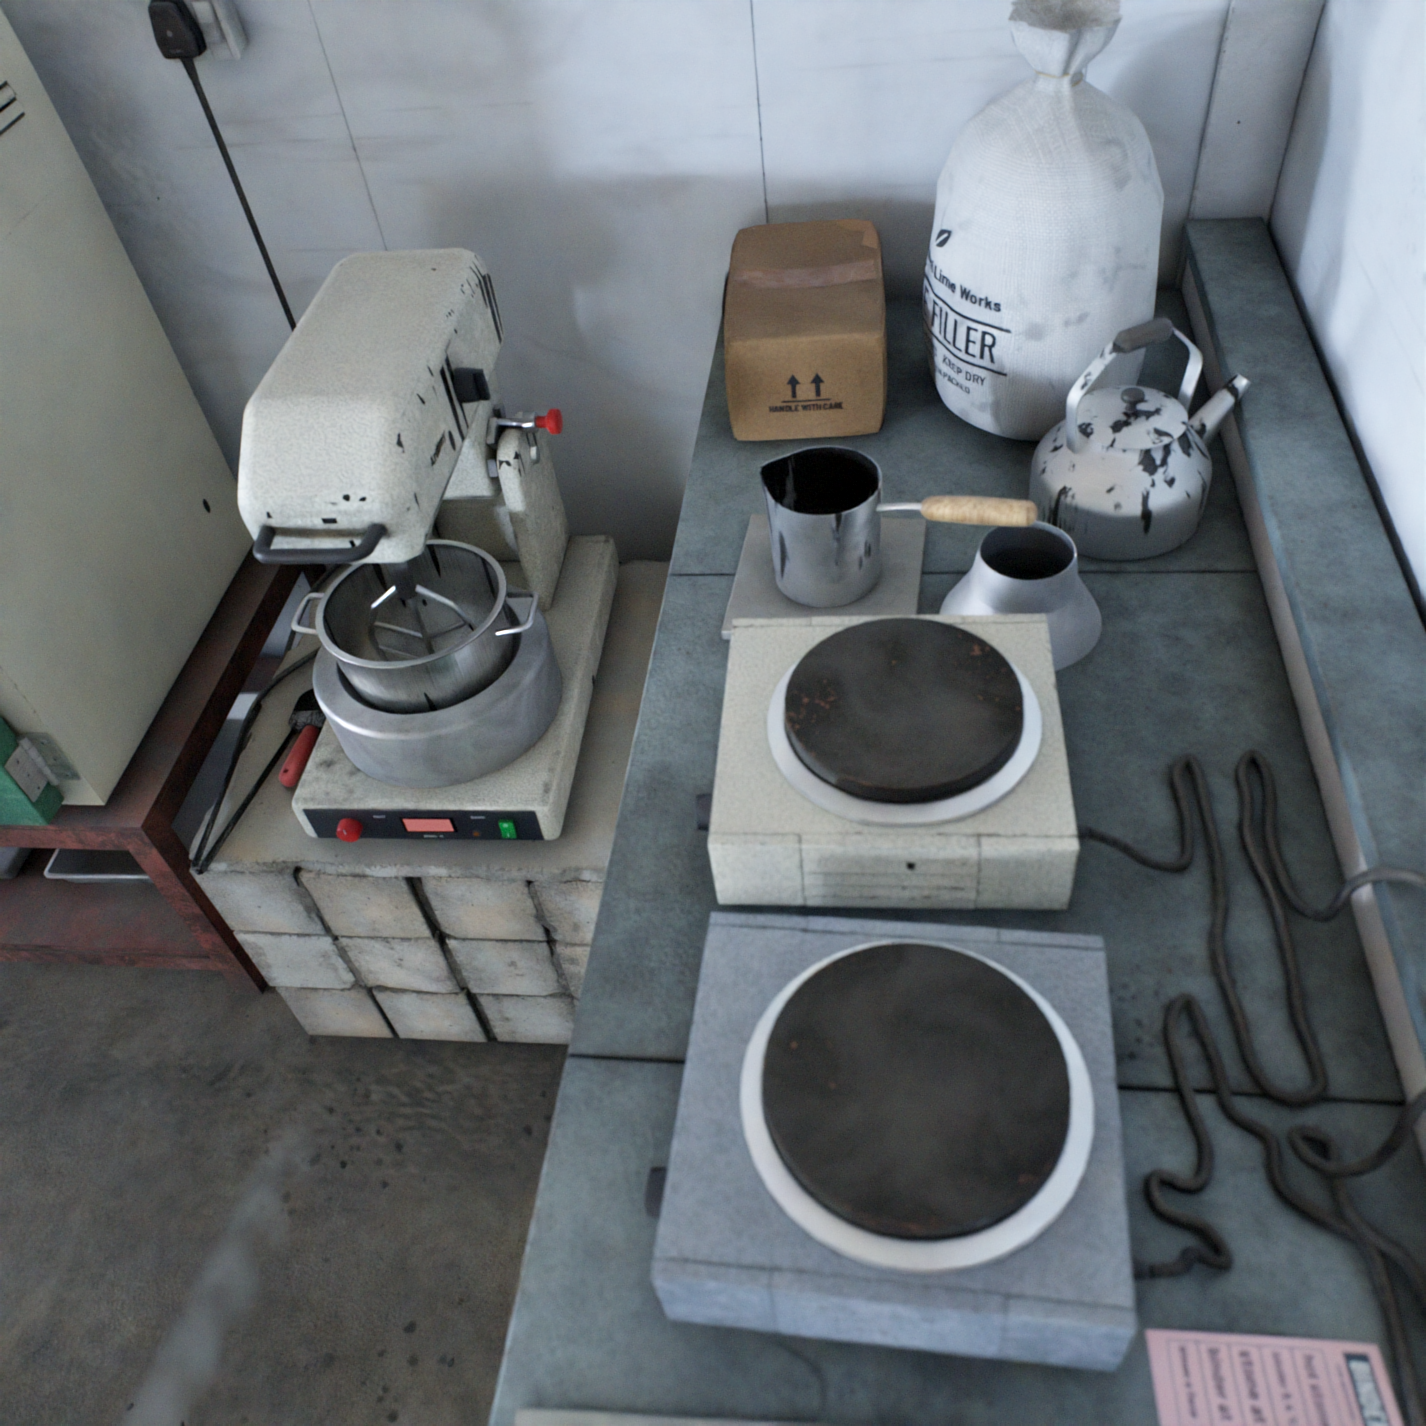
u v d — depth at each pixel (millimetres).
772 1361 822
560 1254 882
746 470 1494
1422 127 1140
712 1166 814
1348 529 1176
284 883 1651
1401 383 1167
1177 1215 850
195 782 2230
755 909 1062
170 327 1914
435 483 1341
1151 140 1554
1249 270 1509
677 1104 950
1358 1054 925
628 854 1116
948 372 1459
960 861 980
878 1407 797
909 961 867
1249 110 1506
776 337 1427
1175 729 1153
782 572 1291
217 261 1821
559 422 1623
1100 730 1161
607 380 1899
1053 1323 734
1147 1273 780
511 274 1785
